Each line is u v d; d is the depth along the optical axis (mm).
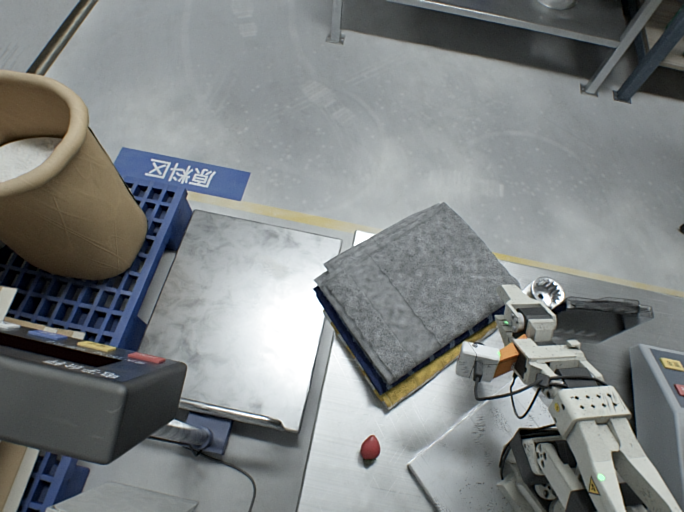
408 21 2103
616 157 1826
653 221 1696
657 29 1882
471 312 562
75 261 1127
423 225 623
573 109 1929
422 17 2125
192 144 1691
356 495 509
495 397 390
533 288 594
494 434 539
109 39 1908
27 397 375
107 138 1674
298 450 1251
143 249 1348
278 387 1227
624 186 1761
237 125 1747
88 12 1974
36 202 895
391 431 543
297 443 1259
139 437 423
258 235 1429
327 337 1401
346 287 571
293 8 2083
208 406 1034
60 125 1073
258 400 1208
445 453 525
